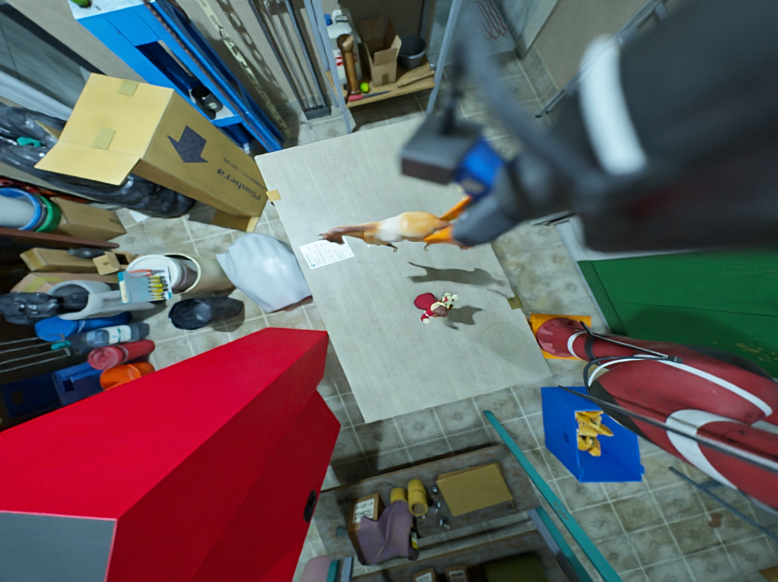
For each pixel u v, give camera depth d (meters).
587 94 0.053
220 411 0.489
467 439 1.228
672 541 1.189
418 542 1.195
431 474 1.009
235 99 0.855
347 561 1.035
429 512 0.999
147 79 0.720
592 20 1.006
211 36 0.894
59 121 0.785
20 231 0.956
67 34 0.746
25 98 0.899
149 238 1.311
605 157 0.053
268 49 0.987
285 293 1.110
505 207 0.102
